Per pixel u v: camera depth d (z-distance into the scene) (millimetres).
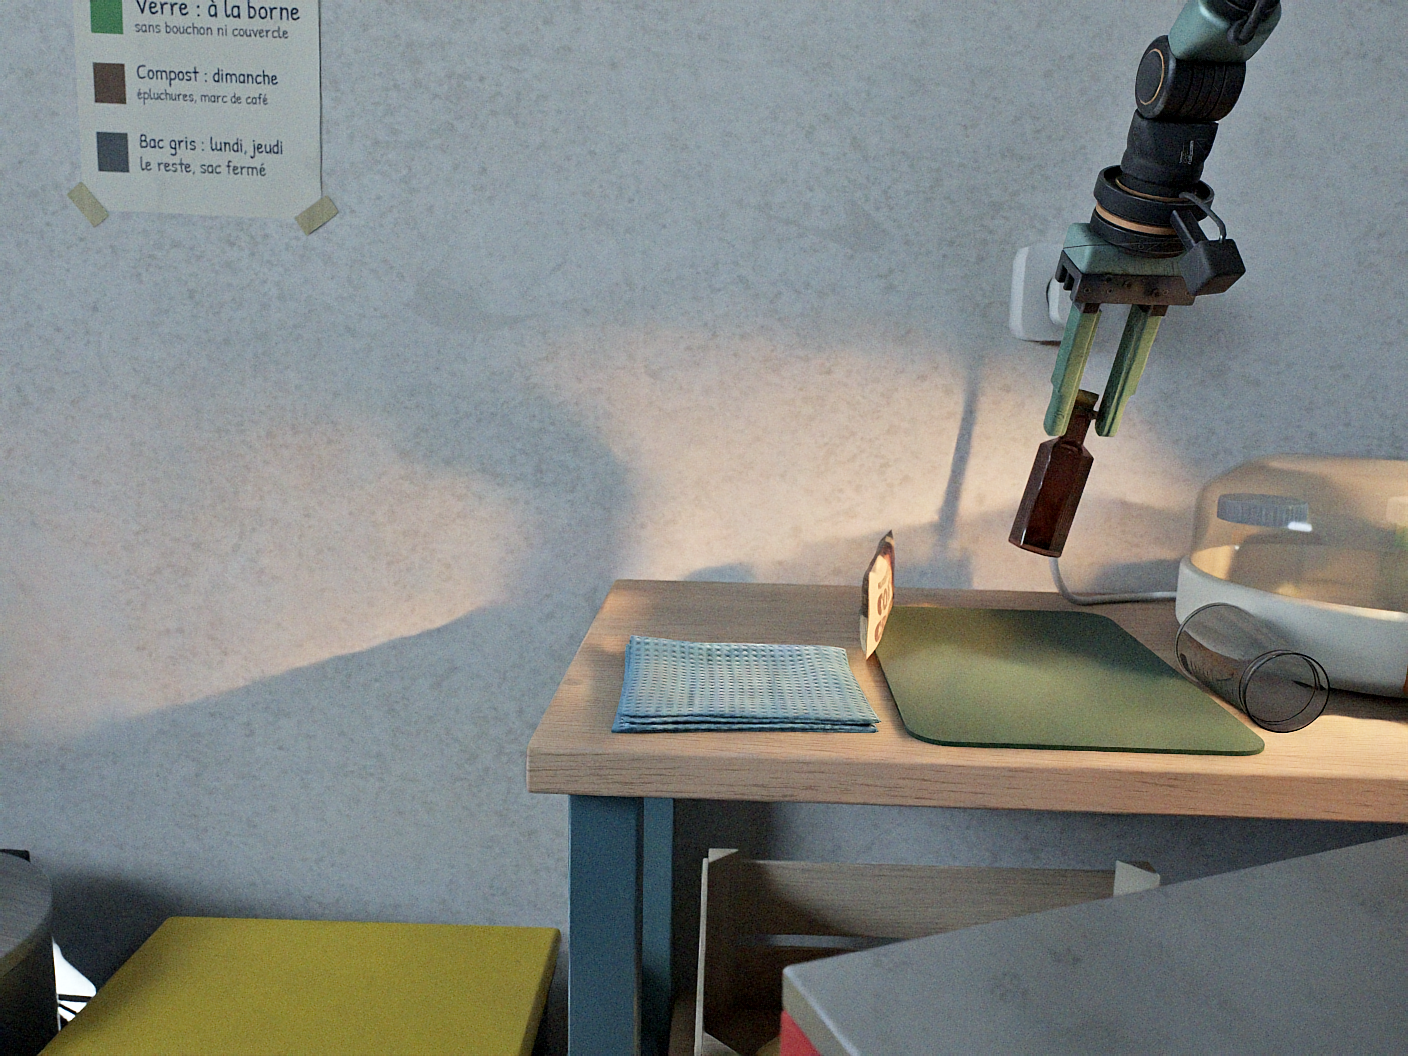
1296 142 931
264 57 947
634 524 1007
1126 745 613
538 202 961
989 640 818
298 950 957
